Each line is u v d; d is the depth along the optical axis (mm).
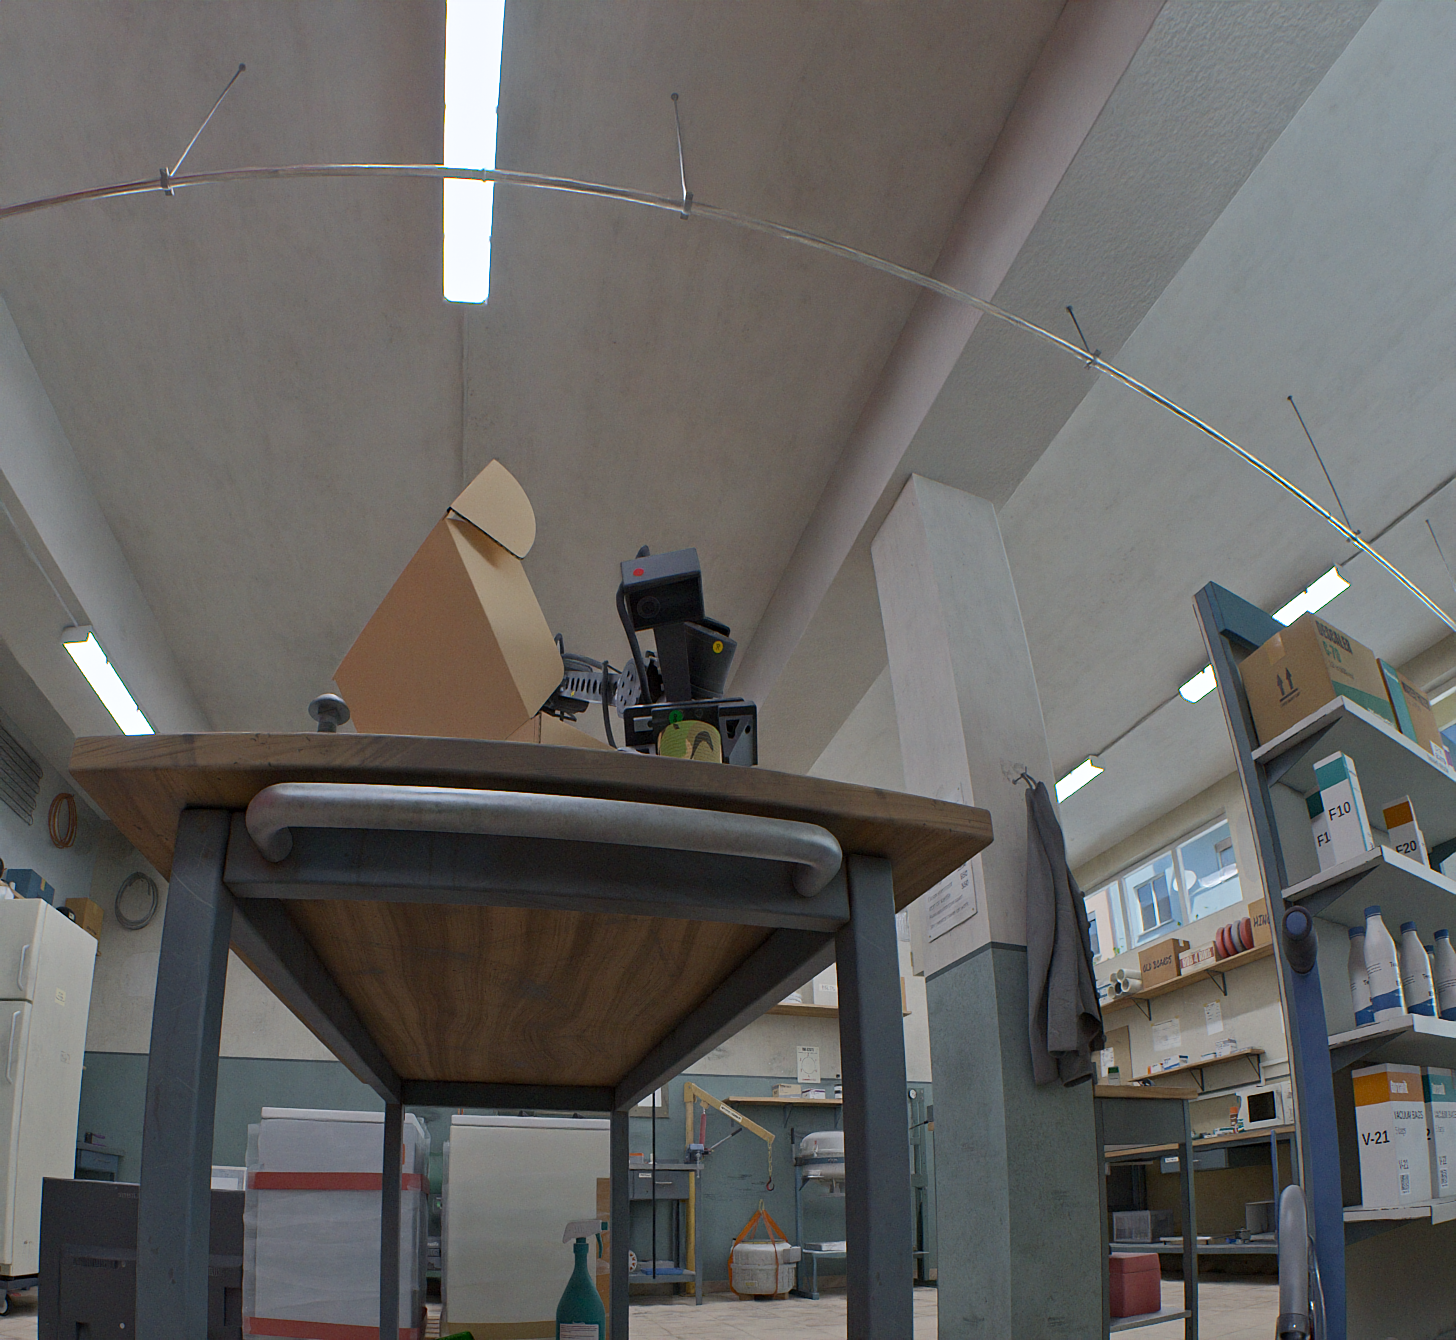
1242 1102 4070
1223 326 1728
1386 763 1276
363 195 1666
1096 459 2447
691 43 1287
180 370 2136
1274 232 1350
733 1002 864
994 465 2166
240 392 2287
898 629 2441
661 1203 5755
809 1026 6195
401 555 3237
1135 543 2819
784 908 552
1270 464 2186
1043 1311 1844
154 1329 427
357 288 1973
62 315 1785
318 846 498
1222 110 910
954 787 2139
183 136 1361
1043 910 1879
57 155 1282
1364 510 2195
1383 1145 1130
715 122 1500
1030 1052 1954
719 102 1442
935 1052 2263
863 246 1827
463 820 448
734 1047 6050
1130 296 1464
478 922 721
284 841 473
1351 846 1183
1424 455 1813
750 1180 5905
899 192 1632
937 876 600
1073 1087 1966
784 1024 6158
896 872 597
